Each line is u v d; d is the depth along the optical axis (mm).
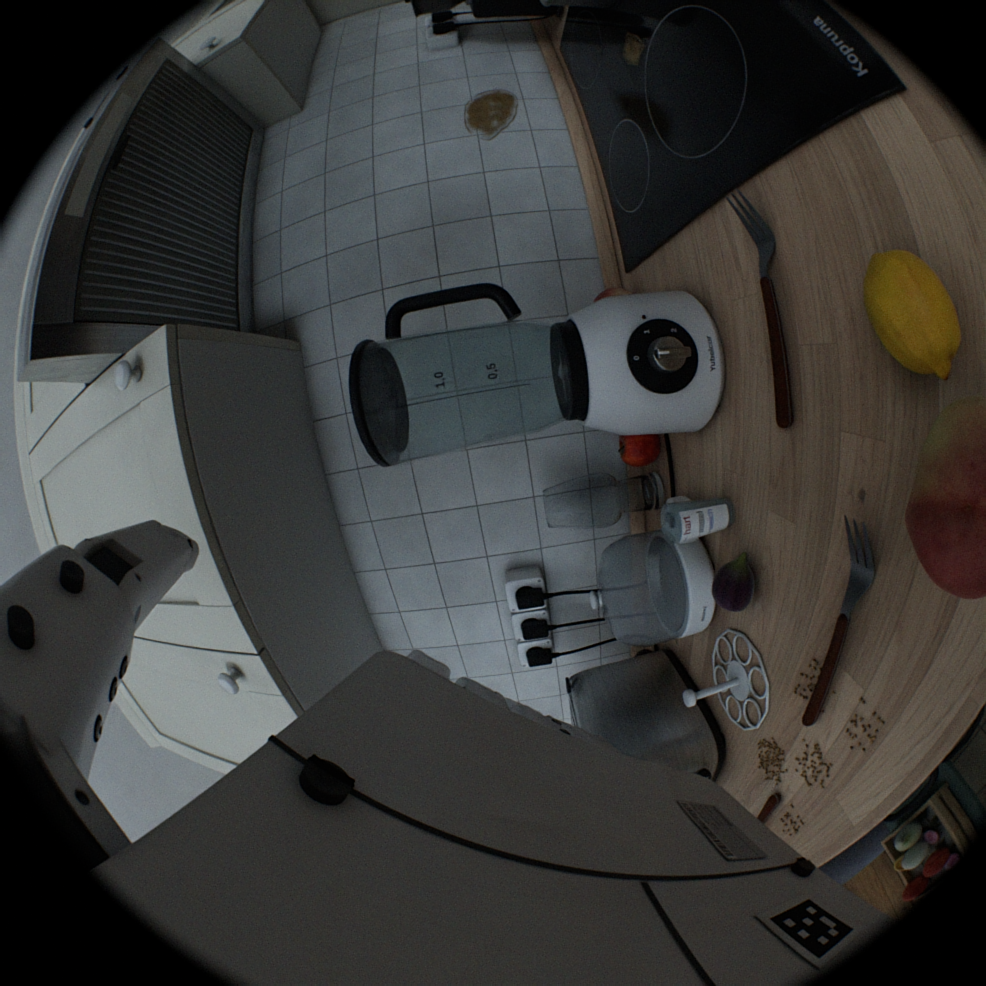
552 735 55
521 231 514
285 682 371
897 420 129
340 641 544
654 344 290
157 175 175
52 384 208
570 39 283
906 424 123
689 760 349
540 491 633
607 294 466
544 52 370
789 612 256
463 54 370
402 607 683
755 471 300
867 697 144
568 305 552
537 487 631
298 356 534
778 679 264
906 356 90
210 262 366
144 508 287
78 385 223
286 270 500
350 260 508
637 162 330
